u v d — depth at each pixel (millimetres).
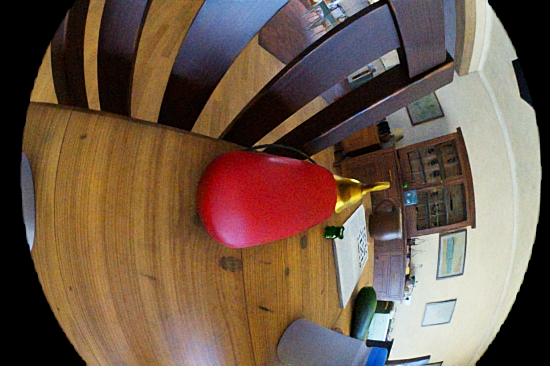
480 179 886
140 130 74
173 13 693
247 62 1237
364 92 174
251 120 196
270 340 111
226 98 1020
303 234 176
